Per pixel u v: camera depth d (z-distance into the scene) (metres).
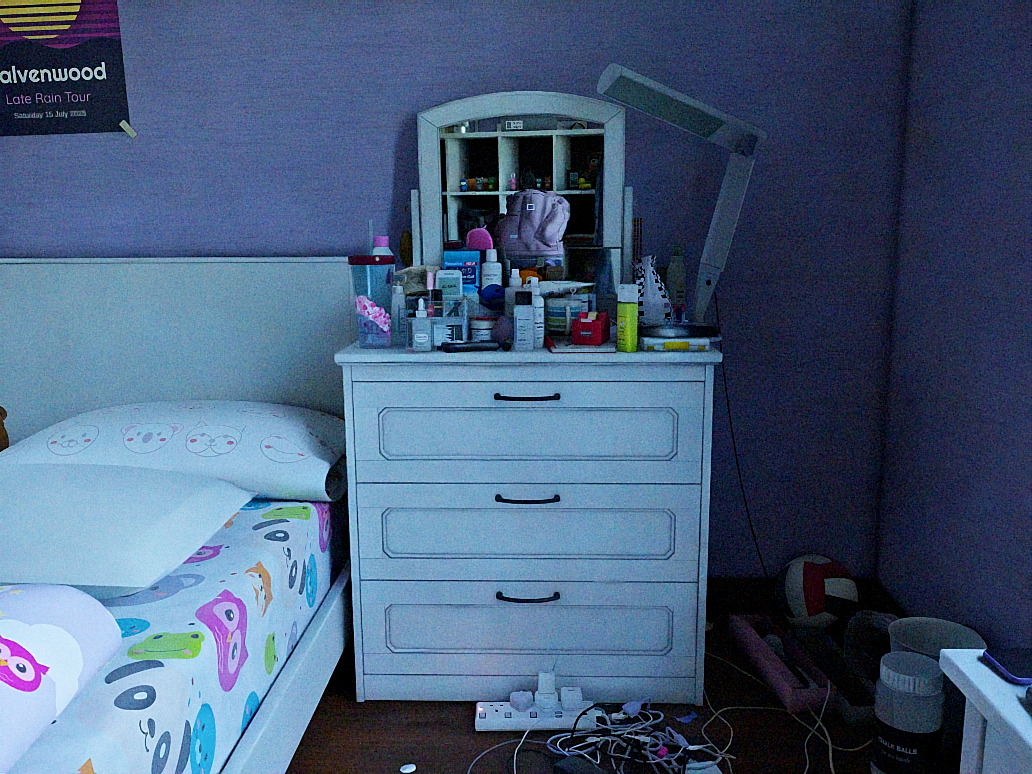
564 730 1.941
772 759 1.831
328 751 1.869
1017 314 1.751
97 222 2.409
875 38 2.262
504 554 1.997
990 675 1.051
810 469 2.465
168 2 2.303
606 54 2.290
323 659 1.876
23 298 2.392
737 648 2.315
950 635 1.905
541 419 1.943
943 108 2.076
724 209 2.132
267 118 2.347
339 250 2.401
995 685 1.028
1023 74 1.729
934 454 2.125
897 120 2.295
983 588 1.888
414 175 2.360
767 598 2.522
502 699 2.051
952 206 2.030
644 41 2.282
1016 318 1.755
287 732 1.613
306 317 2.376
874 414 2.432
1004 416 1.801
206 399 2.424
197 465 1.929
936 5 2.113
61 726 1.096
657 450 1.946
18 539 1.373
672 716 1.994
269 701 1.565
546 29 2.285
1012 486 1.770
